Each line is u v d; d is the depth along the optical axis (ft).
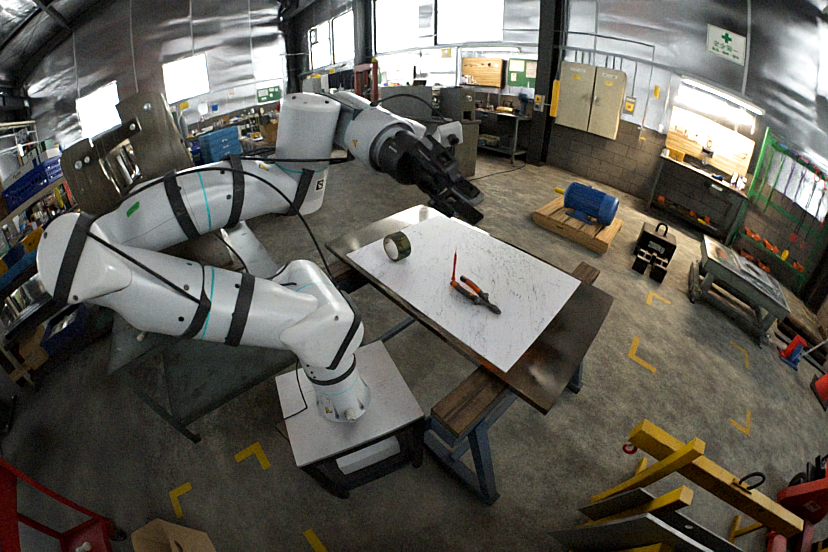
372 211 9.647
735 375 3.764
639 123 10.521
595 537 1.555
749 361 3.932
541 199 10.888
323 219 9.241
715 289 6.257
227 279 1.076
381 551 2.448
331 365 1.513
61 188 10.139
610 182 13.310
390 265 3.425
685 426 3.265
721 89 6.237
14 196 1.659
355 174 13.167
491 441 3.665
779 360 3.621
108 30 10.976
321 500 2.934
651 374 4.272
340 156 16.406
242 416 3.795
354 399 2.238
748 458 2.257
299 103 1.155
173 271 0.872
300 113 1.181
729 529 1.483
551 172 14.370
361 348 2.926
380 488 3.136
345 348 1.507
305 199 1.546
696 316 5.390
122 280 0.675
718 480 1.633
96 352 4.194
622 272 6.932
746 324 4.581
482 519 2.771
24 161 1.680
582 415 3.848
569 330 2.585
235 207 1.184
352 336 1.493
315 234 8.423
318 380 1.934
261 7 23.539
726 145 7.270
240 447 3.371
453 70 17.079
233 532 2.325
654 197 10.836
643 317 5.508
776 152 5.174
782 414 2.500
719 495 1.604
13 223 4.529
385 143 1.261
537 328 2.609
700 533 1.048
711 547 0.923
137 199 0.808
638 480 1.964
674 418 3.448
